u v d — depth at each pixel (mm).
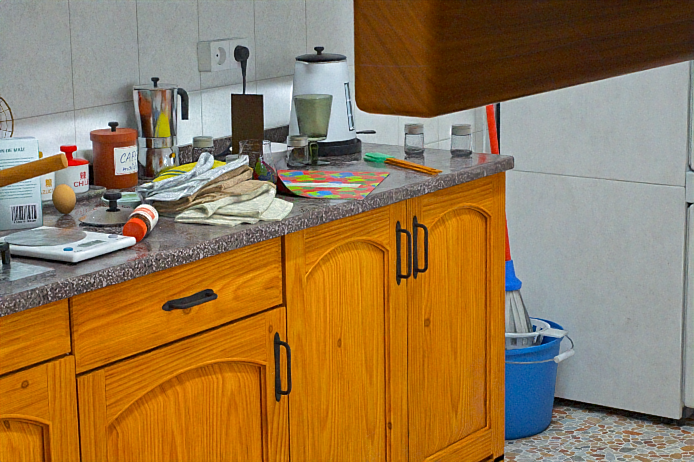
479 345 3631
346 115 3672
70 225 2927
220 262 2846
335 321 3158
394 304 3318
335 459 3209
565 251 4616
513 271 4540
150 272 2664
